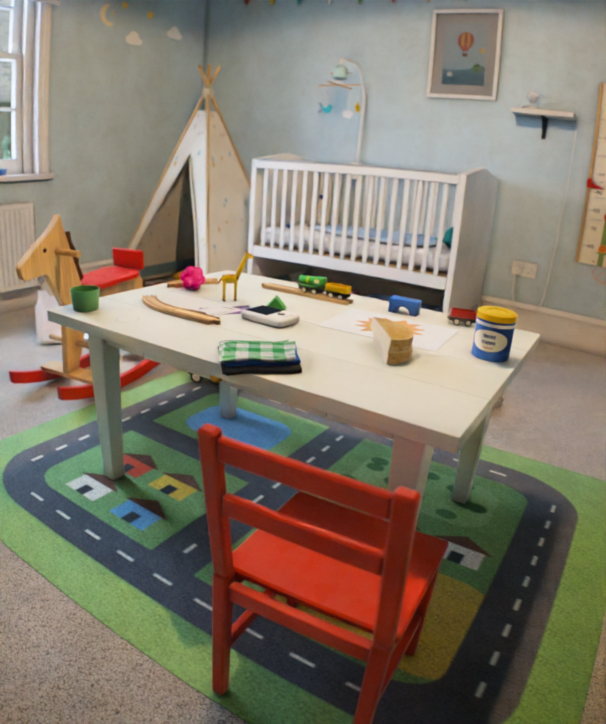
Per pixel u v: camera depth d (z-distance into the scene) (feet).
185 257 13.531
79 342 6.648
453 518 4.720
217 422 6.240
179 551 4.127
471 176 8.248
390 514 1.940
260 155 12.548
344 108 11.079
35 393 6.677
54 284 6.149
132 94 11.205
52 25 9.080
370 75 10.549
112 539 4.187
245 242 11.503
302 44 11.138
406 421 2.802
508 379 3.545
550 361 9.043
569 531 4.546
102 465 5.207
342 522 3.123
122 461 5.010
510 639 3.388
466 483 4.850
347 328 4.292
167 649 3.217
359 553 2.114
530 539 4.443
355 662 3.212
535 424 6.656
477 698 2.939
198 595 3.697
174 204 12.107
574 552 4.266
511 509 4.868
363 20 10.247
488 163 9.818
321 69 11.086
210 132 10.801
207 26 12.302
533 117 9.104
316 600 2.525
